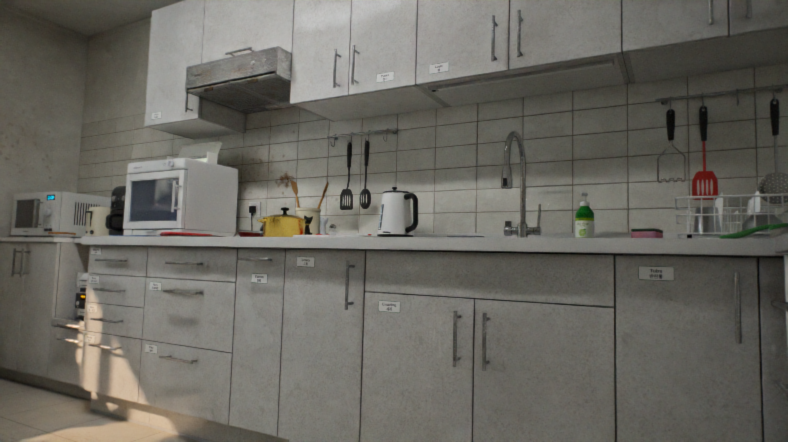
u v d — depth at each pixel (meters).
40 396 2.770
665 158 1.877
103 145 3.549
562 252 1.448
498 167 2.178
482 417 1.534
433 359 1.624
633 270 1.371
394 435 1.667
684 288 1.311
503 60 1.857
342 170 2.565
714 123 1.813
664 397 1.313
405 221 2.152
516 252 1.583
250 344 1.994
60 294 2.910
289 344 1.903
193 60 2.670
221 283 2.096
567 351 1.434
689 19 1.580
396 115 2.441
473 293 1.578
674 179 1.858
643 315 1.351
